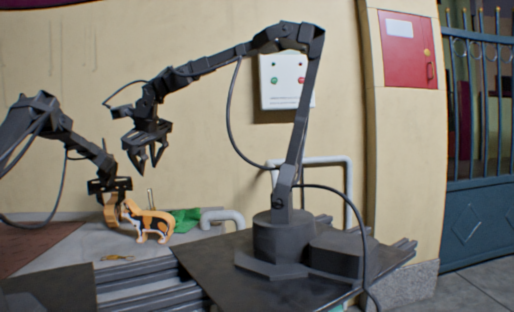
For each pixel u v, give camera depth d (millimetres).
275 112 1144
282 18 1099
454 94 1247
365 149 1201
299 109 531
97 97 1062
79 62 1033
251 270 515
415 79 1096
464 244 1359
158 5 1040
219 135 1134
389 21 1053
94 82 1052
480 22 1214
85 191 1103
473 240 1370
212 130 1129
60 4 978
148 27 1049
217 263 564
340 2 1112
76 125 1065
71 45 1019
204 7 1062
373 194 1161
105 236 824
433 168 1152
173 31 1063
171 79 540
